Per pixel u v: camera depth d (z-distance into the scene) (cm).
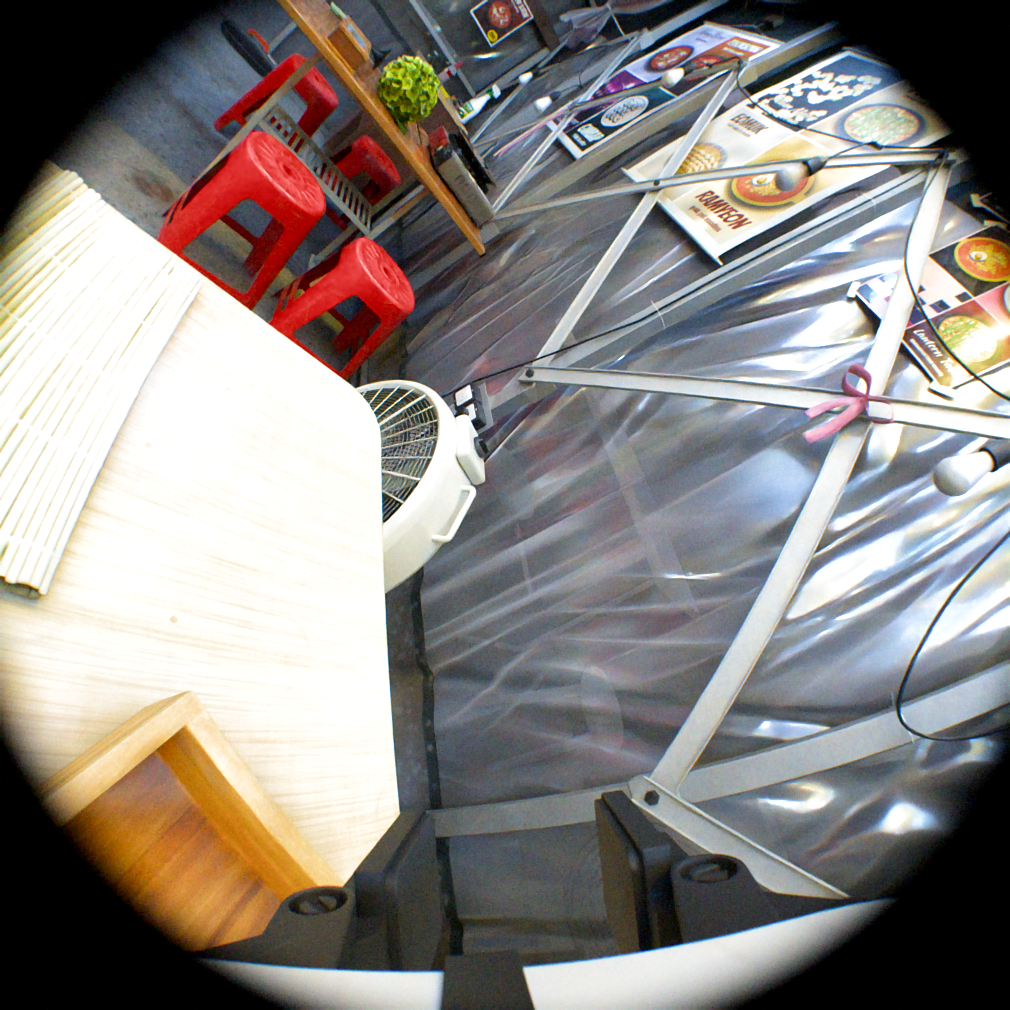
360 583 31.8
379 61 127.0
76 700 13.9
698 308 101.7
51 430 16.2
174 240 99.3
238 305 31.8
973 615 140.9
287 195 100.7
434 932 7.9
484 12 217.0
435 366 261.3
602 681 149.7
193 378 25.6
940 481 52.9
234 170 94.0
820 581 180.0
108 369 19.8
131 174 107.7
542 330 346.9
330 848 20.2
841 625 168.4
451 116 205.6
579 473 273.4
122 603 17.2
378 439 42.0
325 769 22.5
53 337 17.5
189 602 20.1
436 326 221.6
